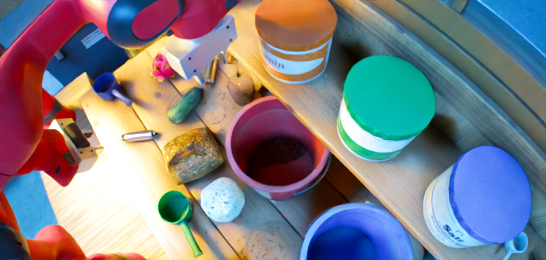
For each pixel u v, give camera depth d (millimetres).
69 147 573
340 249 757
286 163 866
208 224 801
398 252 614
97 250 904
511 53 355
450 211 408
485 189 392
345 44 662
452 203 395
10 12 1363
